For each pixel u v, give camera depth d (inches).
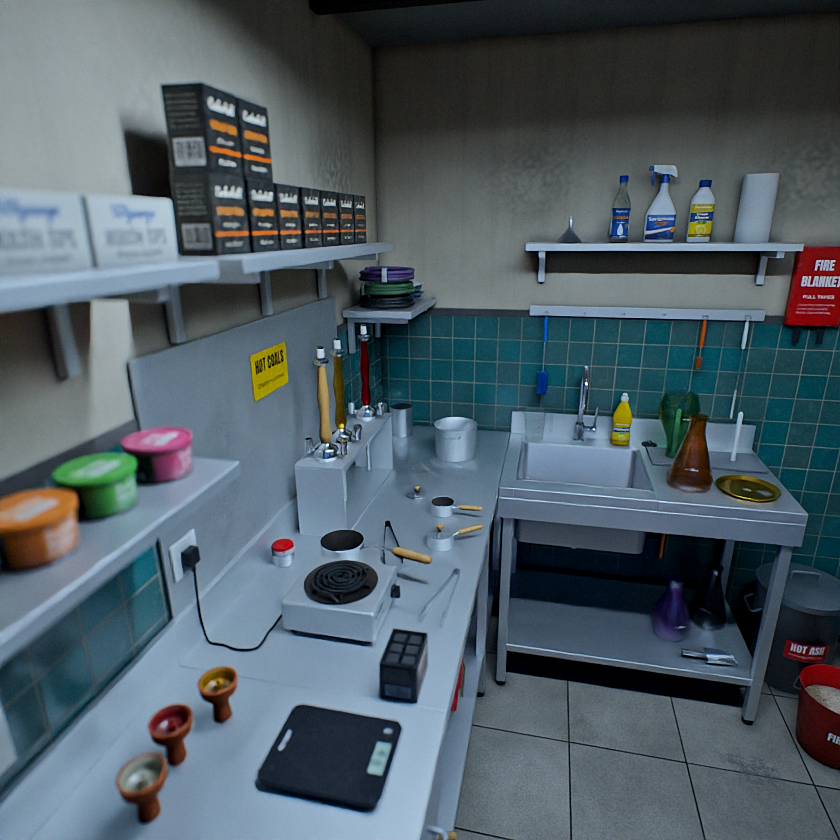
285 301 65.25
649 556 104.57
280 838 34.63
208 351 50.39
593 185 87.92
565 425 99.61
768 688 91.66
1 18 30.59
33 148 32.93
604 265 91.09
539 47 83.89
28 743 35.06
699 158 83.79
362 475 84.37
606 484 96.59
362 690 45.64
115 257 30.54
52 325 34.33
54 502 28.47
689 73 80.89
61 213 26.93
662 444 96.29
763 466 86.14
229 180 41.13
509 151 89.02
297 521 70.16
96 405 38.75
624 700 89.57
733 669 84.90
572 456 96.45
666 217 82.43
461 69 86.98
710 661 85.17
